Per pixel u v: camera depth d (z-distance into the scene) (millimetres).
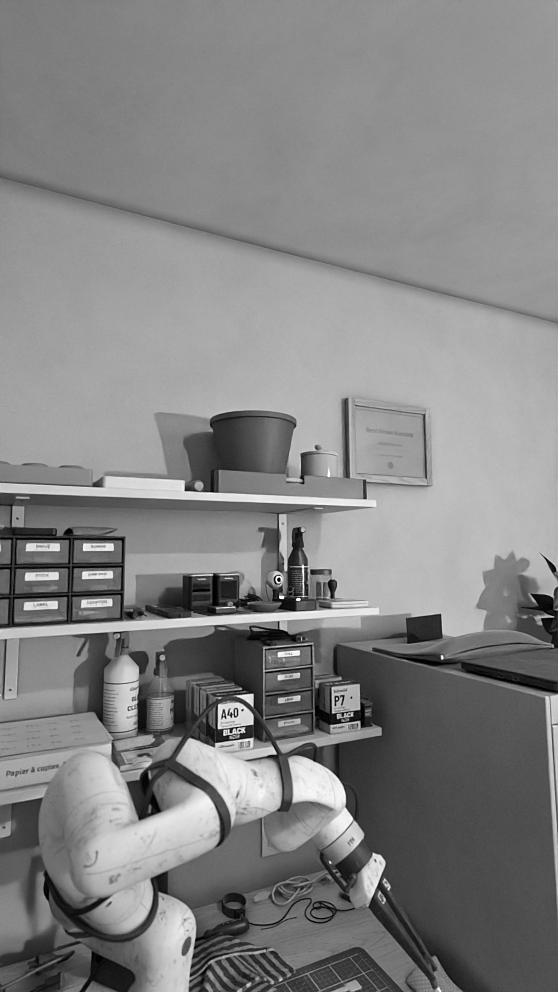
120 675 1242
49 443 1311
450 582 1813
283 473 1375
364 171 1301
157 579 1394
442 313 1905
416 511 1777
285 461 1376
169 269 1483
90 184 1342
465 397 1917
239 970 1116
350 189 1364
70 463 1328
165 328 1463
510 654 1265
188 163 1271
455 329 1925
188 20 935
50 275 1347
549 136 1199
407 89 1075
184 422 1462
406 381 1808
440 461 1841
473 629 1838
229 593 1335
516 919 1023
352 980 1112
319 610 1294
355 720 1318
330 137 1195
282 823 886
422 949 907
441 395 1869
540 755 990
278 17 931
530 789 1005
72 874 625
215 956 1145
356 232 1546
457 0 906
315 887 1422
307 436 1624
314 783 850
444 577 1804
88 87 1067
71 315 1360
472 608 1844
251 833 1442
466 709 1145
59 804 701
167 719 1288
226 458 1346
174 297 1482
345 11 922
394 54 1000
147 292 1450
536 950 985
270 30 953
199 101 1099
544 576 2008
